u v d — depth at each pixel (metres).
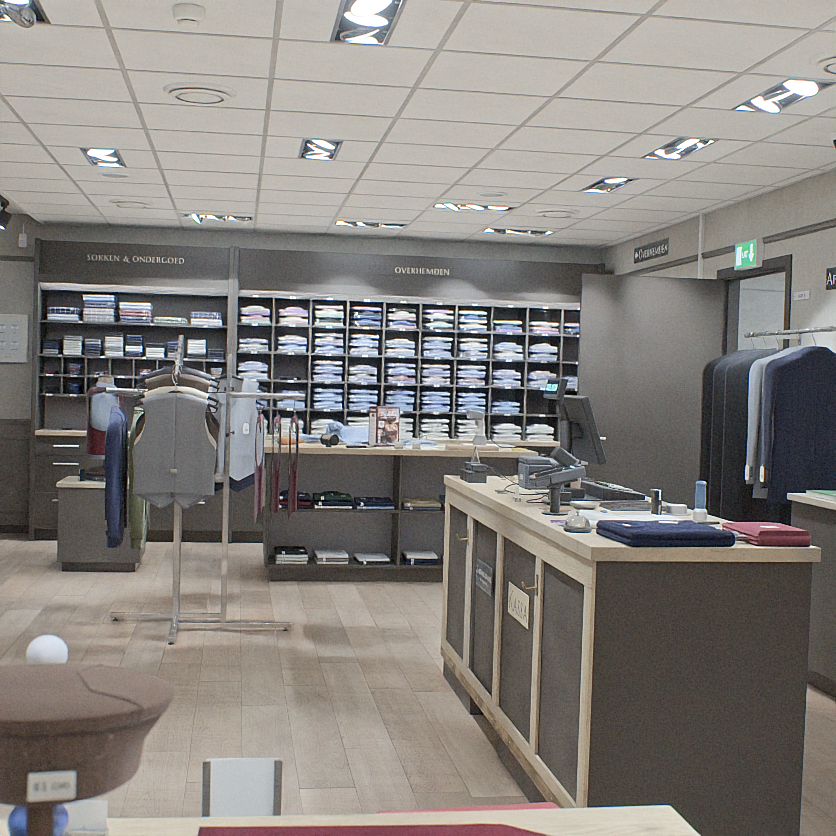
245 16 4.108
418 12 4.010
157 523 9.882
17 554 9.015
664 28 4.100
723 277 8.042
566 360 10.823
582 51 4.421
